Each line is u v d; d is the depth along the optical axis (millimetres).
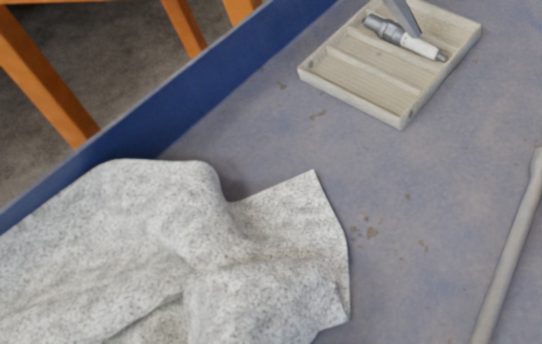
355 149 404
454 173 390
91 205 352
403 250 352
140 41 1691
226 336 256
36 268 337
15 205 322
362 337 317
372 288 336
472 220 366
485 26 491
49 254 341
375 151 403
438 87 442
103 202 354
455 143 407
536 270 343
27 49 815
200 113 419
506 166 394
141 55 1651
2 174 1377
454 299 331
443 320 323
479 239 357
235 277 280
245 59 439
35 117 1496
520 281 339
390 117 409
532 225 363
